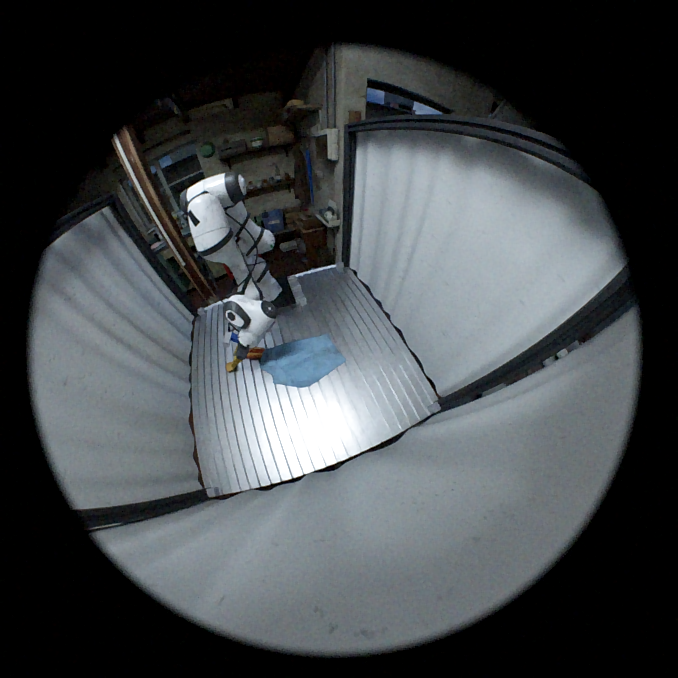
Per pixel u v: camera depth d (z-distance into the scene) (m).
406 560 0.063
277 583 0.060
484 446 0.167
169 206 2.022
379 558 0.076
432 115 0.164
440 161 0.267
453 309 0.497
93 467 0.137
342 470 0.487
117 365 0.322
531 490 0.051
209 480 0.509
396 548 0.079
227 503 0.341
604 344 0.076
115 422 0.257
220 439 0.601
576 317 0.135
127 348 0.376
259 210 2.055
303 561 0.089
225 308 0.481
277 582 0.061
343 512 0.190
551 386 0.135
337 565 0.081
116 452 0.227
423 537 0.077
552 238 0.147
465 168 0.232
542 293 0.214
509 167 0.143
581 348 0.127
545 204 0.127
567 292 0.157
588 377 0.077
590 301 0.106
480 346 0.436
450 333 0.543
